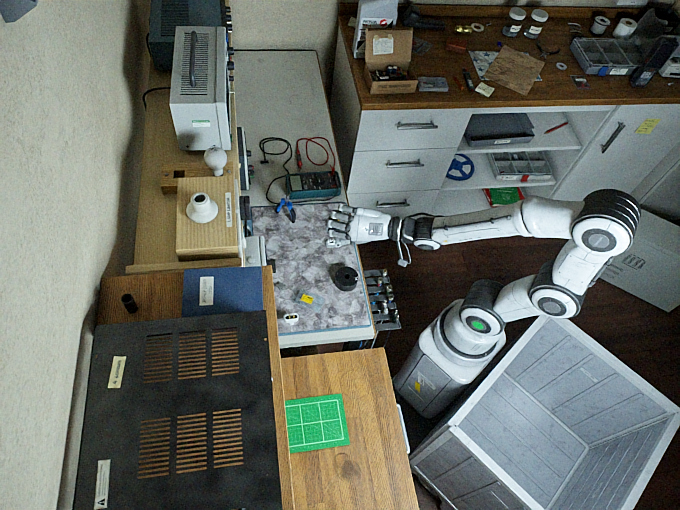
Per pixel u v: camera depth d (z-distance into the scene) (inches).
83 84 35.42
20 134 24.91
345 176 83.71
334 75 86.95
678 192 96.71
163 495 26.56
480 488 56.19
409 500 46.62
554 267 43.65
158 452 27.70
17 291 23.40
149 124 50.40
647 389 58.05
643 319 95.35
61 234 29.31
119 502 26.16
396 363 85.02
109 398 29.02
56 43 30.75
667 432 55.41
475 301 52.47
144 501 26.31
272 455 28.25
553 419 74.28
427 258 97.84
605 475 60.43
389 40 68.52
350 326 55.82
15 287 23.24
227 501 26.73
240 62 79.54
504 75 74.43
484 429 72.35
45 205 27.32
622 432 65.44
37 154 26.76
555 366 67.92
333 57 86.04
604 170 89.85
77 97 33.93
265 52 81.65
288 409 49.99
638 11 86.94
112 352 30.54
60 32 31.58
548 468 70.25
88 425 28.09
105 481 26.62
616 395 62.48
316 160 69.46
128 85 49.50
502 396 75.31
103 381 29.52
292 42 82.37
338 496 46.17
